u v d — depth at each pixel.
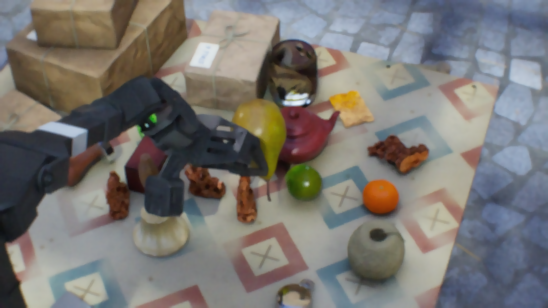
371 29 2.880
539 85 2.665
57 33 1.410
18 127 1.375
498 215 2.305
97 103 0.957
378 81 1.507
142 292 1.217
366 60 1.547
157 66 1.539
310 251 1.258
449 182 1.339
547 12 2.928
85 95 1.420
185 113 1.063
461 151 1.384
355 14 2.940
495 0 2.980
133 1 1.482
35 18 1.394
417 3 2.978
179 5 1.542
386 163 1.372
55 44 1.427
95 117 0.924
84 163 1.356
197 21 1.644
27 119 1.387
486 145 2.494
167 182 1.071
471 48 2.797
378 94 1.484
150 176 1.093
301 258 1.249
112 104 0.959
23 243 1.285
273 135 1.171
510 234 2.261
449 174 1.350
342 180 1.351
